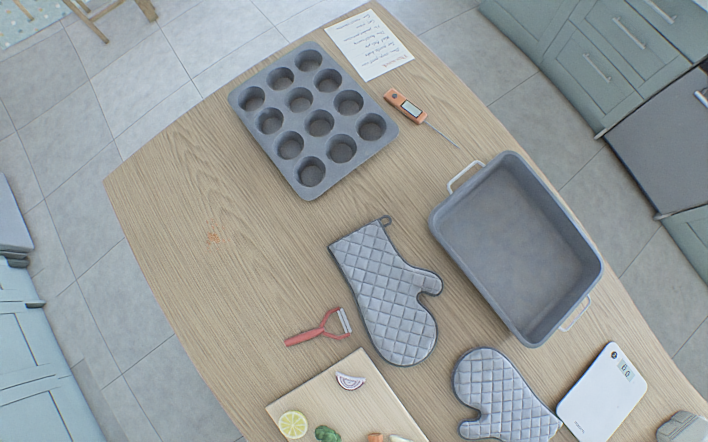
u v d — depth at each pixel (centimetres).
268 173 77.5
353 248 71.4
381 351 67.5
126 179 77.2
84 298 157.9
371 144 75.8
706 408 65.9
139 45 193.4
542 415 63.8
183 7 200.1
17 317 134.6
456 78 83.5
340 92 78.8
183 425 145.7
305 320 70.8
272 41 191.8
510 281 72.6
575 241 71.2
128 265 162.5
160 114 181.4
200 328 70.0
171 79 186.6
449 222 75.3
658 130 135.7
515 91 186.0
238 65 188.1
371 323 68.3
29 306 148.6
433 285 69.9
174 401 148.2
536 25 163.1
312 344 69.8
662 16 105.1
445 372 68.7
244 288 72.0
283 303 71.5
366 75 83.1
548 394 67.3
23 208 168.5
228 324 70.3
